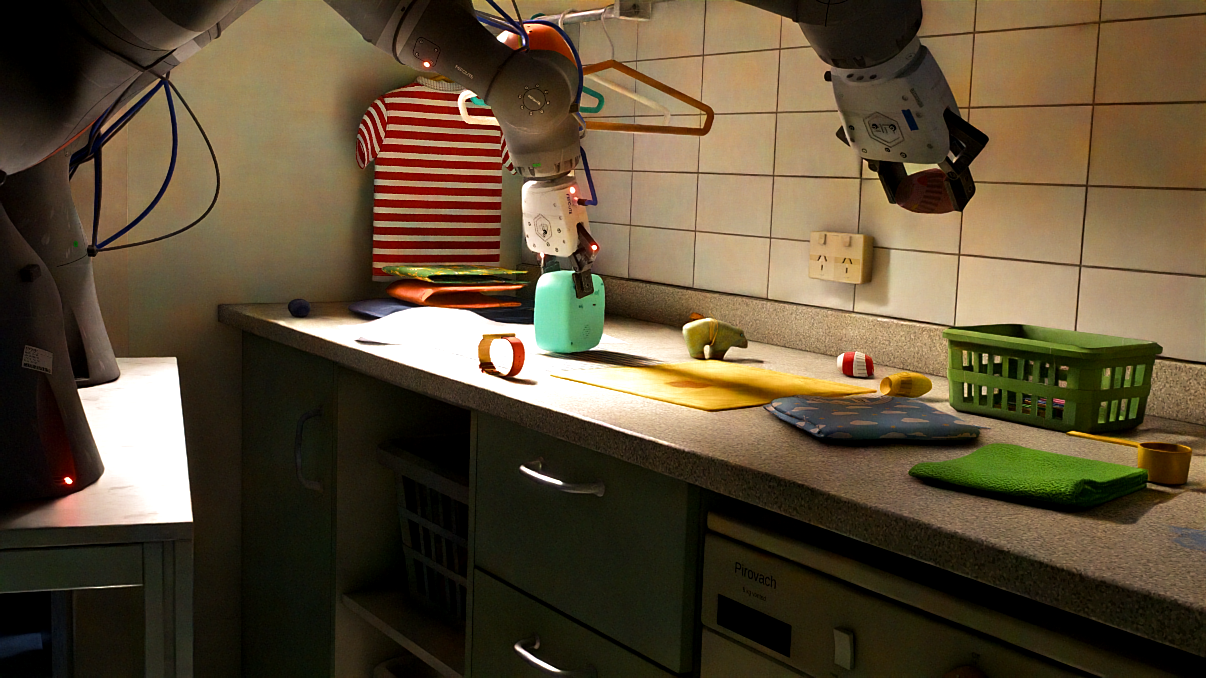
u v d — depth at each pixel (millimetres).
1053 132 1728
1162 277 1607
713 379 1758
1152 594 900
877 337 1987
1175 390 1587
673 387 1678
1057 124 1723
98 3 1074
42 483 1169
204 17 1111
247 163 2502
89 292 1786
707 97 2313
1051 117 1730
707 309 2319
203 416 2513
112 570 1105
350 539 2186
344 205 2621
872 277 2005
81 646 2418
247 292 2532
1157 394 1607
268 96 2509
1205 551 1008
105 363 1788
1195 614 874
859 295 2029
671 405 1570
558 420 1517
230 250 2504
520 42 1827
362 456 2180
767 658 1304
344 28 2577
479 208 2631
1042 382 1645
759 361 1981
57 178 1707
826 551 1230
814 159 2099
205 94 2442
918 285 1930
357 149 2516
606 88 2566
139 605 2487
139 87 1789
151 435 1460
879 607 1169
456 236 2612
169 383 1804
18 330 1170
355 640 2213
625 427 1422
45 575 1089
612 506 1505
